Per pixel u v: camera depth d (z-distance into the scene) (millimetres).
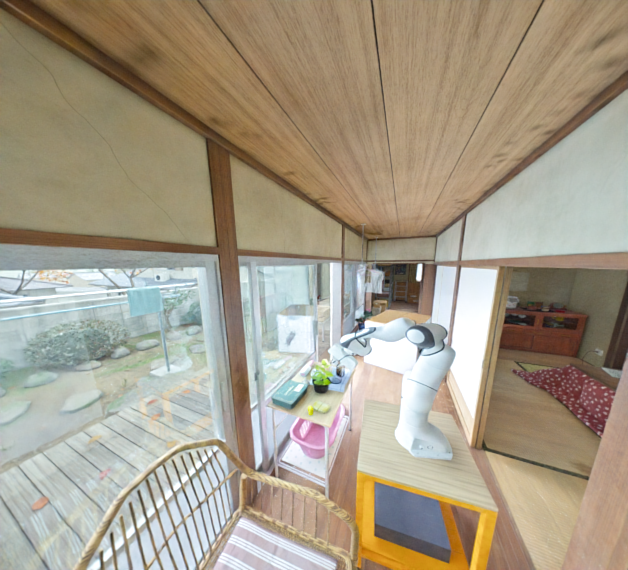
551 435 1543
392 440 903
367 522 942
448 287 2467
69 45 425
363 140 808
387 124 716
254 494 1135
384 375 2387
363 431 953
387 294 5614
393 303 6714
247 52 470
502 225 1186
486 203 1450
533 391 2072
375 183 1241
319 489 1183
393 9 393
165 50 465
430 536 836
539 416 1734
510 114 672
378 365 2596
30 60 395
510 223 1097
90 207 482
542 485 1197
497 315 1263
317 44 454
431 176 1146
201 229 748
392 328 920
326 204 1671
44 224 423
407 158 949
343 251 2475
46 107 415
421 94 590
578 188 674
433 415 1050
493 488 1184
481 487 712
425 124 718
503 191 1204
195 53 472
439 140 811
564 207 728
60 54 427
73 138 451
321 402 1128
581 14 402
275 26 419
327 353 2977
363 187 1305
